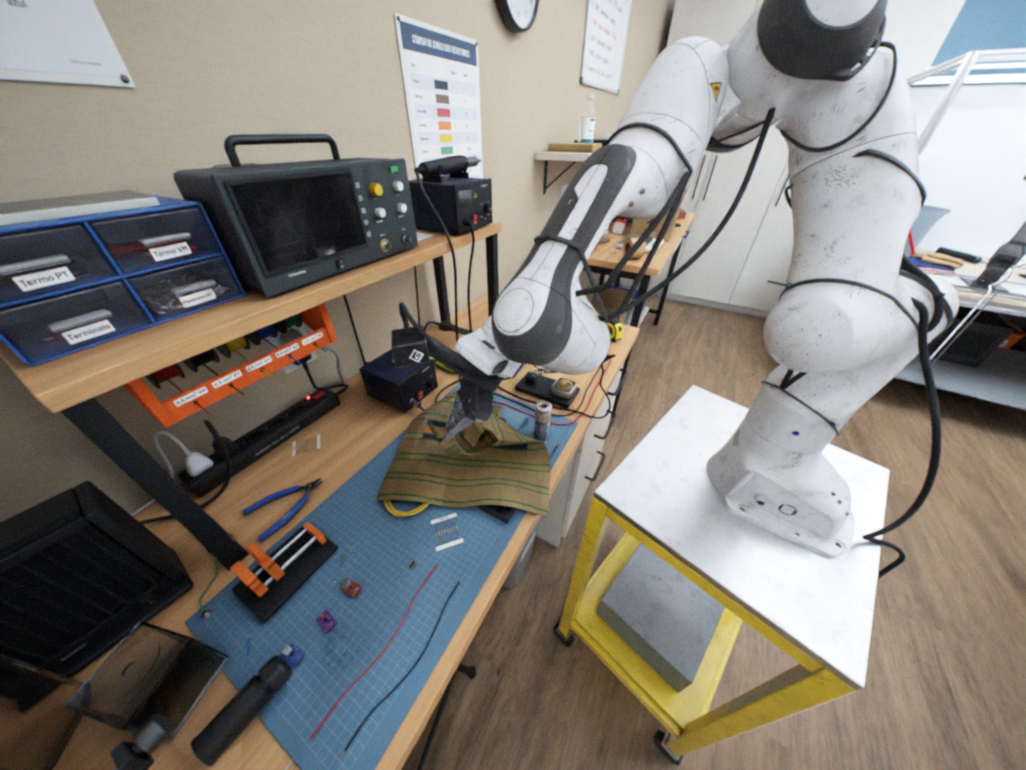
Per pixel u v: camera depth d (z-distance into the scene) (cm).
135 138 46.4
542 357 35.4
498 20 98.8
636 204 36.8
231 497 60.5
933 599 117.3
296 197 44.5
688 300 322.5
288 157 63.3
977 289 152.4
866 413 196.3
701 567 49.7
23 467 46.5
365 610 46.0
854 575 48.6
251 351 68.0
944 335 194.2
